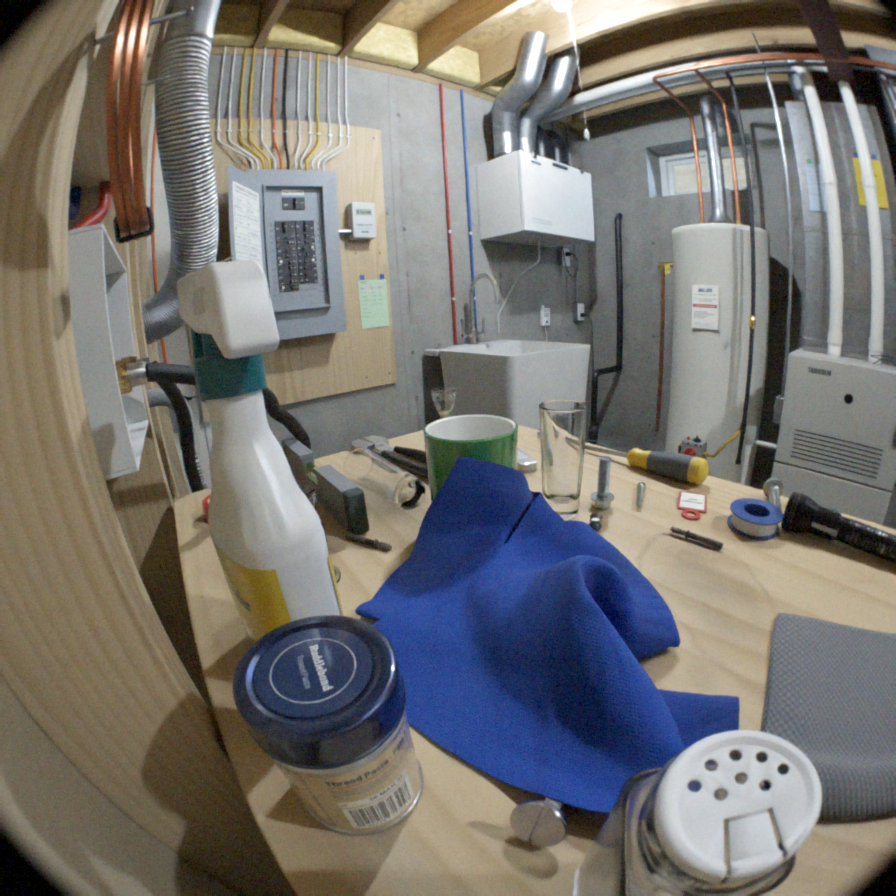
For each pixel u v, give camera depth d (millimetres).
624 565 276
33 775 64
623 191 2351
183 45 397
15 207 73
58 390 102
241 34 1031
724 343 1674
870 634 167
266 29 1034
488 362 1685
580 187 2048
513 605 232
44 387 98
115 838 91
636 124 2102
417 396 2091
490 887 99
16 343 88
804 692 151
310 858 108
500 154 1865
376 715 109
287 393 1657
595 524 346
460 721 182
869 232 998
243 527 171
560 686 179
